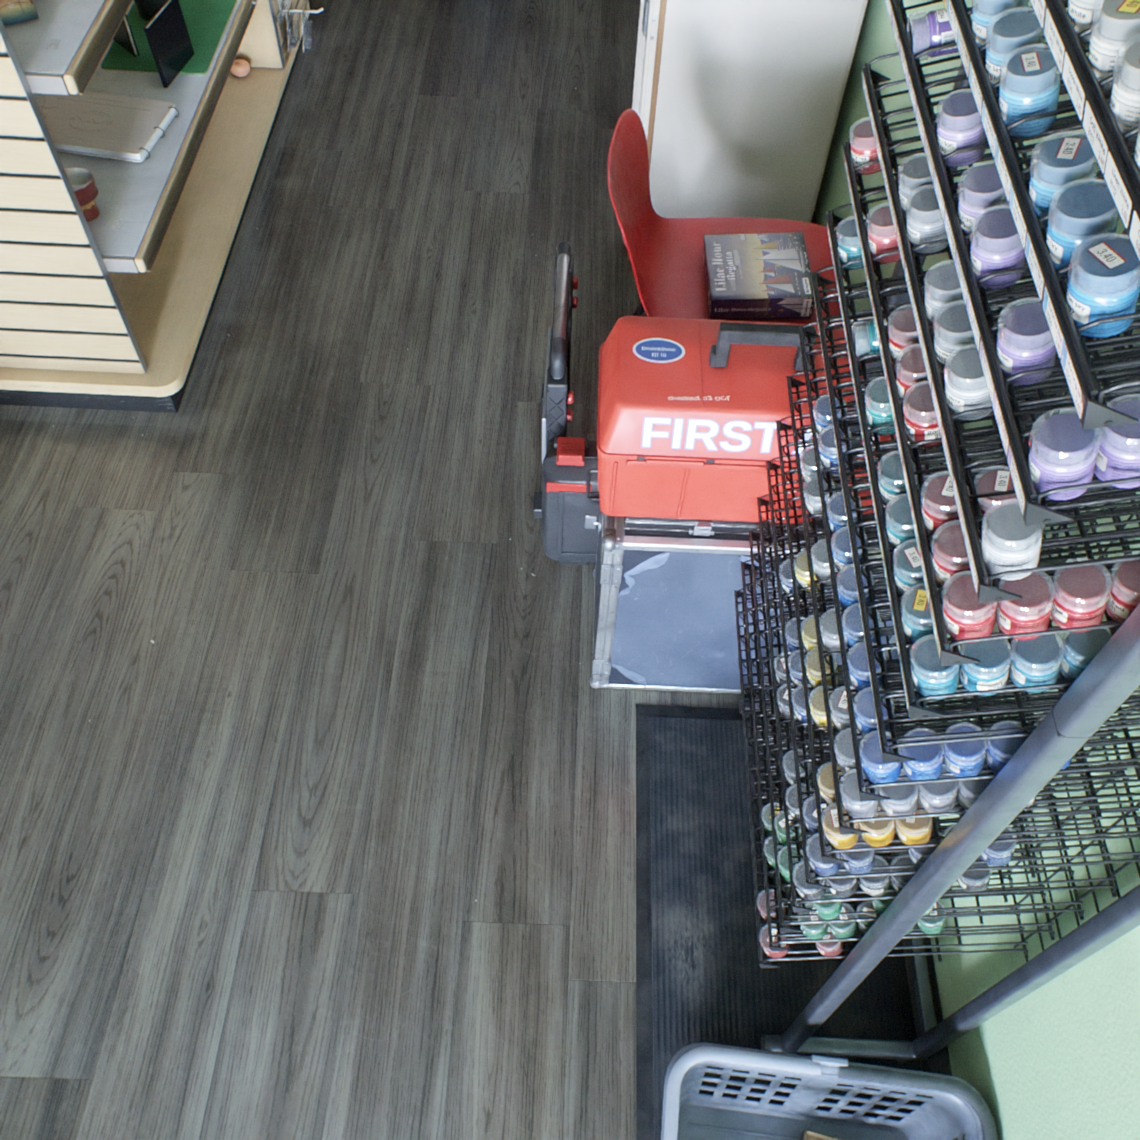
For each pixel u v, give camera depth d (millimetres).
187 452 2364
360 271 2735
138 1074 1640
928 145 757
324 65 3281
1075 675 737
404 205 2898
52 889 1798
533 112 3176
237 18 2626
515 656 2091
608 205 2931
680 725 2011
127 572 2173
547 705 2031
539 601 2168
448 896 1814
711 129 2481
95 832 1857
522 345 2599
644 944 1776
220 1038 1673
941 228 796
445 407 2471
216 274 2532
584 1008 1717
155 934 1761
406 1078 1649
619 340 1528
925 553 735
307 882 1819
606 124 3154
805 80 2377
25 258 2076
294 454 2372
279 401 2463
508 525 2278
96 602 2129
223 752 1952
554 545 2156
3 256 2073
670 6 2250
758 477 1539
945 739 808
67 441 2369
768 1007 1724
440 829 1882
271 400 2464
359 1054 1666
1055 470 557
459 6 3513
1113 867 1155
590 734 1999
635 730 2007
